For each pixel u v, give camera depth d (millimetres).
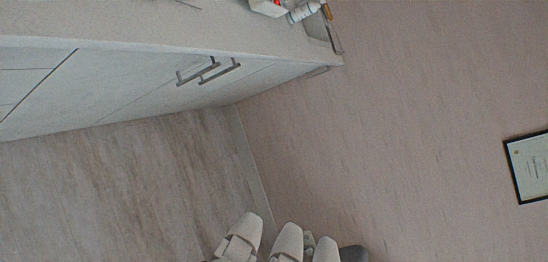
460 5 1395
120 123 1393
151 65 721
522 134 1357
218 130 1982
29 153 1024
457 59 1440
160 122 1598
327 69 1663
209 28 680
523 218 1399
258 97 1964
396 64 1570
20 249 909
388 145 1651
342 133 1754
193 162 1718
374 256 1780
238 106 2043
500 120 1393
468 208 1514
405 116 1590
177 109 1505
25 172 995
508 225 1436
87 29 418
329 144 1799
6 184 930
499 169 1424
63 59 510
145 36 512
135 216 1325
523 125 1350
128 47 495
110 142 1323
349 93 1702
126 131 1409
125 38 474
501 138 1402
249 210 2020
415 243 1662
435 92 1508
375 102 1647
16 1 336
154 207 1422
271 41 944
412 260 1682
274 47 950
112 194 1263
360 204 1771
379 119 1651
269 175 2018
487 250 1496
